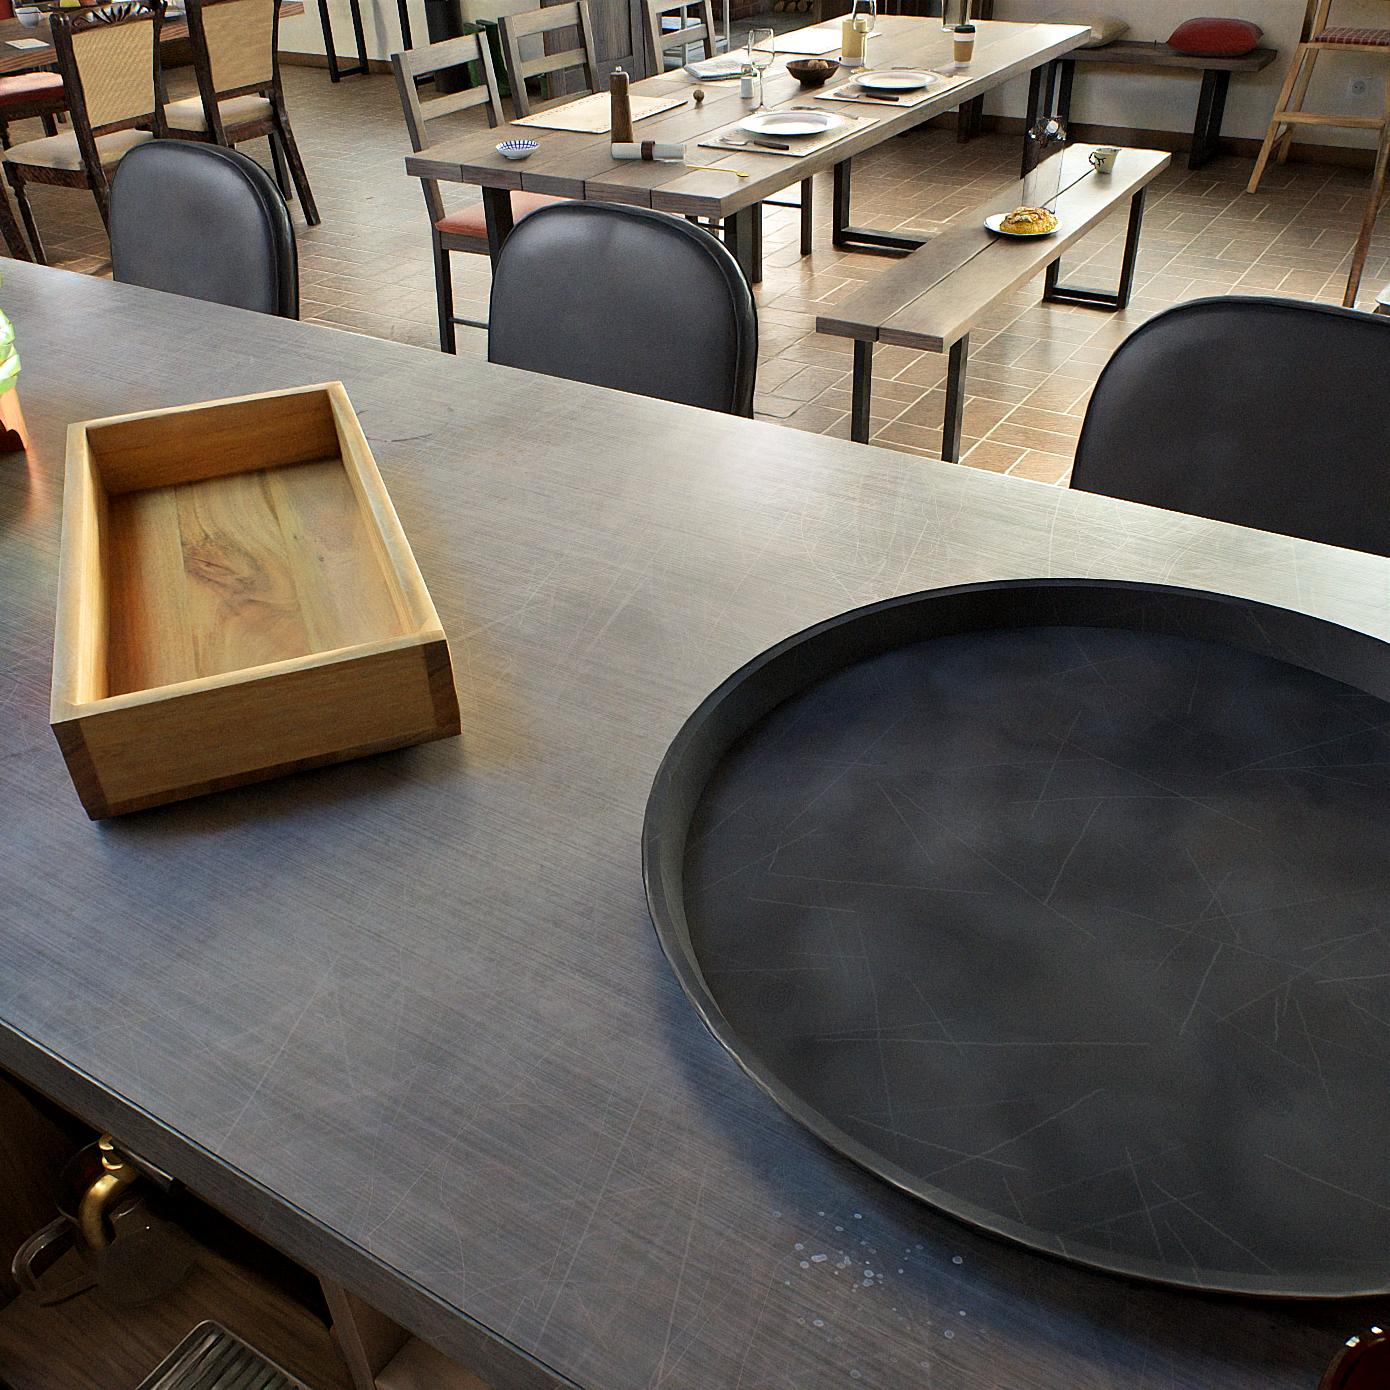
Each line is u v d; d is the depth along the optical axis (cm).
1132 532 70.6
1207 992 43.8
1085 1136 39.4
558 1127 40.7
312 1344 110.2
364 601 64.9
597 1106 41.2
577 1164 39.5
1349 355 100.8
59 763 56.6
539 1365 34.6
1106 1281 36.0
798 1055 42.1
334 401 75.1
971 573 67.6
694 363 130.1
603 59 711.8
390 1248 37.5
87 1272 116.1
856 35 398.1
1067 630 62.2
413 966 46.3
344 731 54.7
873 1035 42.7
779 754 55.0
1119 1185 38.0
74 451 70.6
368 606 64.5
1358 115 570.6
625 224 130.6
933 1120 40.0
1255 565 67.4
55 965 46.9
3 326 80.8
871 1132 39.7
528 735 57.3
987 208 382.7
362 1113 41.3
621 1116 40.9
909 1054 42.0
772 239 518.6
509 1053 43.1
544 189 305.9
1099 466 114.9
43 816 53.7
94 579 62.5
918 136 653.8
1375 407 100.7
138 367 95.2
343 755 55.3
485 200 340.2
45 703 60.4
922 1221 37.7
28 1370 109.1
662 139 330.0
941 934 46.3
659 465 79.2
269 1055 43.3
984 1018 43.2
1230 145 601.6
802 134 323.9
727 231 307.2
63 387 92.4
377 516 63.2
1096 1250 34.4
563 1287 36.3
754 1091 41.5
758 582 67.5
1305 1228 36.7
